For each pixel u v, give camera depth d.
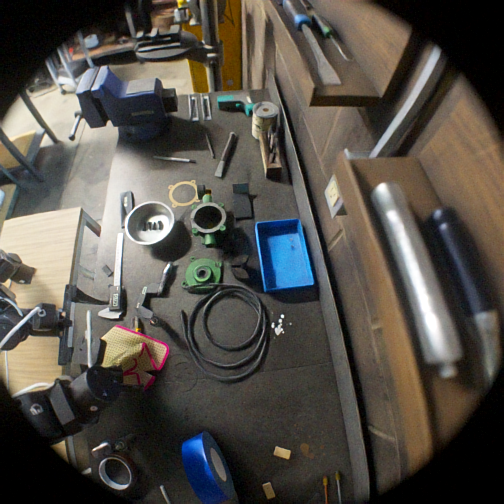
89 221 0.802
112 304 0.607
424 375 0.168
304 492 0.460
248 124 0.900
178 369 0.565
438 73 0.204
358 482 0.436
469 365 0.169
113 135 2.116
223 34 1.787
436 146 0.227
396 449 0.357
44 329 0.383
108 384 0.331
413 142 0.285
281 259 0.679
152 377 0.546
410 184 0.240
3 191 1.713
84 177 1.917
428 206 0.229
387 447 0.383
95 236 1.699
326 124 0.535
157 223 0.707
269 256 0.682
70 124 2.196
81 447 1.161
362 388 0.482
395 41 0.246
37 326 0.373
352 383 0.477
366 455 0.461
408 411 0.162
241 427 0.517
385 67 0.279
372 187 0.237
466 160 0.194
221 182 0.787
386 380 0.392
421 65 0.240
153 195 0.763
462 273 0.178
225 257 0.682
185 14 1.230
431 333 0.161
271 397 0.544
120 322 0.605
